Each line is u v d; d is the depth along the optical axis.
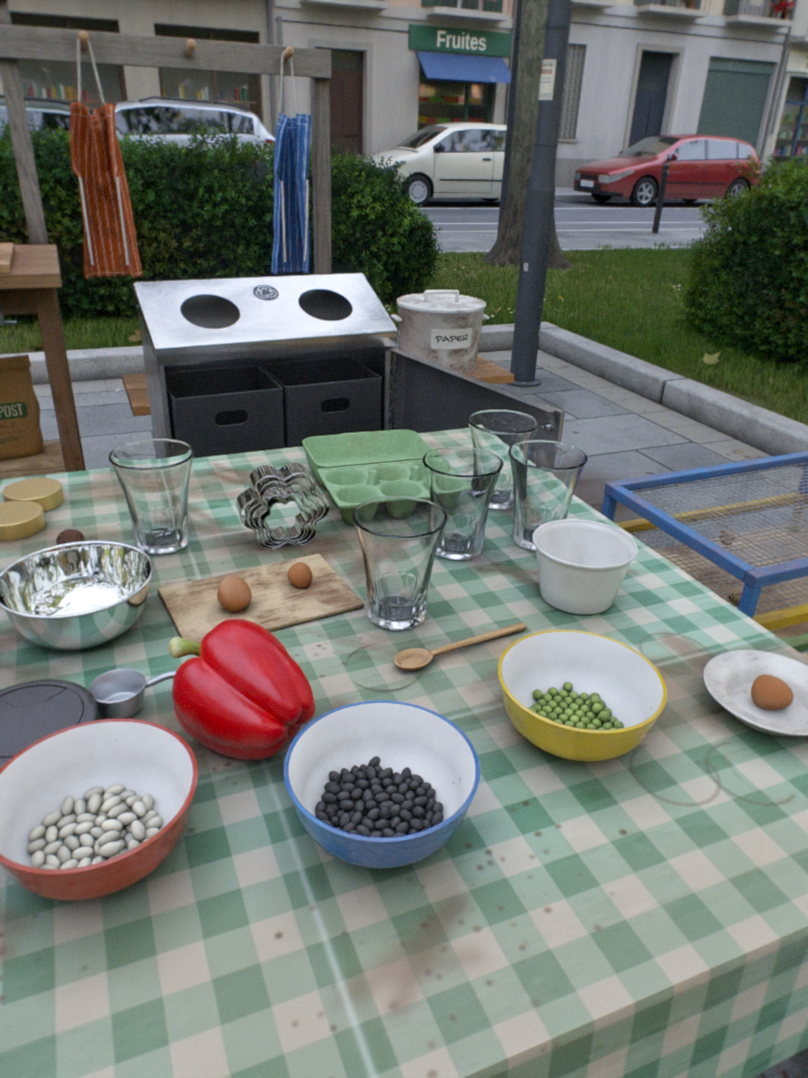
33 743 0.466
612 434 3.317
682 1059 0.431
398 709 0.512
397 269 5.024
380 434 1.024
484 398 1.599
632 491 1.249
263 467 0.785
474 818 0.492
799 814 0.504
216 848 0.465
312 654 0.641
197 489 0.925
